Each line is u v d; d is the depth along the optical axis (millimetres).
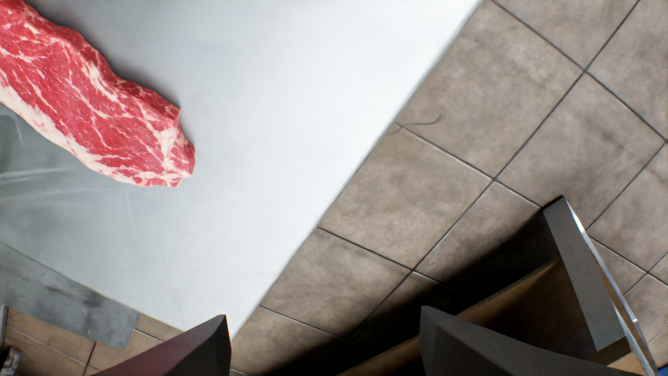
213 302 257
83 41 179
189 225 230
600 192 1172
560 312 1156
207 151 210
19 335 1495
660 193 1177
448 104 1053
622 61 991
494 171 1140
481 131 1086
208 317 264
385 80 193
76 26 179
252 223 230
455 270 1300
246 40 185
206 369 96
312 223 230
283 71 191
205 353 96
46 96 183
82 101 185
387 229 1226
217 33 183
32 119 189
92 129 192
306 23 182
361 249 1258
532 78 1018
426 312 113
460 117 1068
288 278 1311
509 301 1128
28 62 174
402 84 194
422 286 1328
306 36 184
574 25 952
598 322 896
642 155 1116
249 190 220
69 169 214
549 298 1128
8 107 197
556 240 1098
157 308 261
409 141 1097
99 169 202
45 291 1323
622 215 1213
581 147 1105
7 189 220
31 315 1382
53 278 1294
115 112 188
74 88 181
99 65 181
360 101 198
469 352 87
